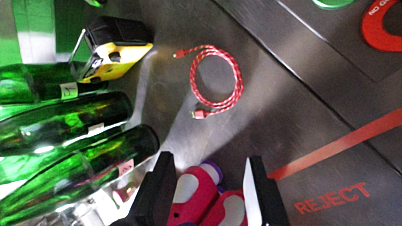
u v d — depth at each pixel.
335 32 0.157
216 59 0.248
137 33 0.272
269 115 0.228
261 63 0.214
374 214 0.194
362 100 0.170
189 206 0.230
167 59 0.303
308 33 0.178
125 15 0.331
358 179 0.192
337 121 0.187
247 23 0.209
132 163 0.339
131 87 0.394
